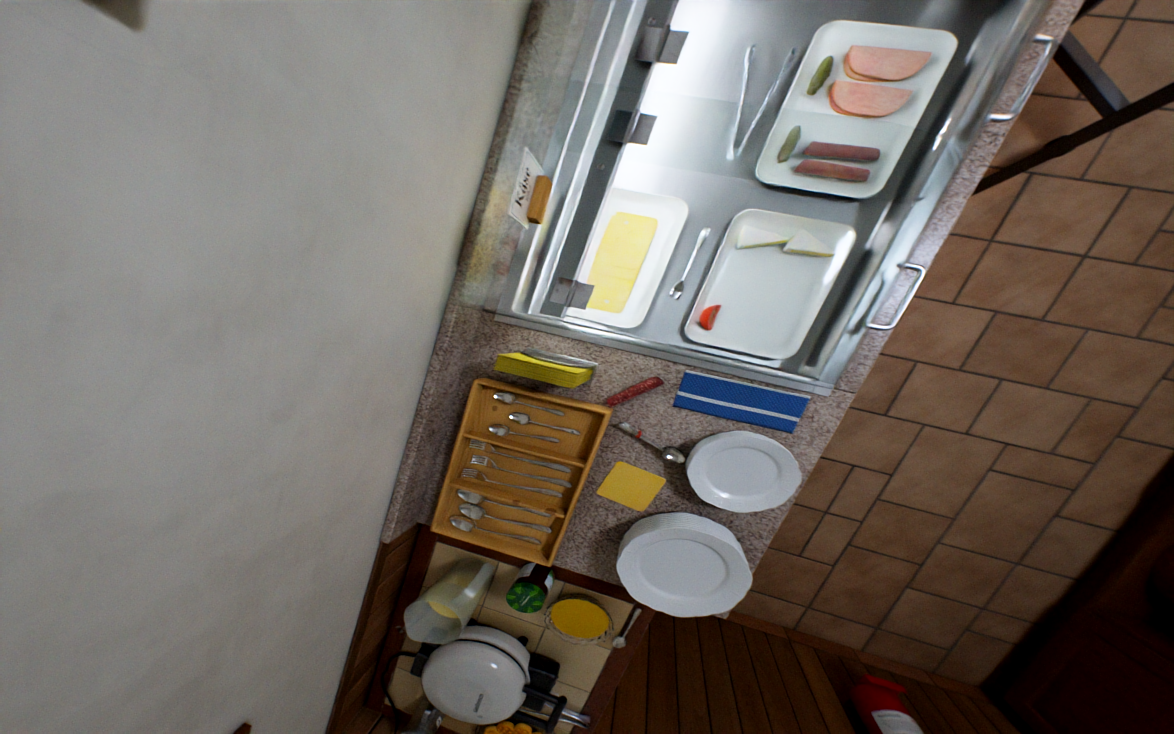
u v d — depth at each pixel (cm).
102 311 23.7
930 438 138.3
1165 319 120.1
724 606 60.3
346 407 47.4
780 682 131.9
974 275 127.2
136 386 26.8
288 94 28.3
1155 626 123.7
